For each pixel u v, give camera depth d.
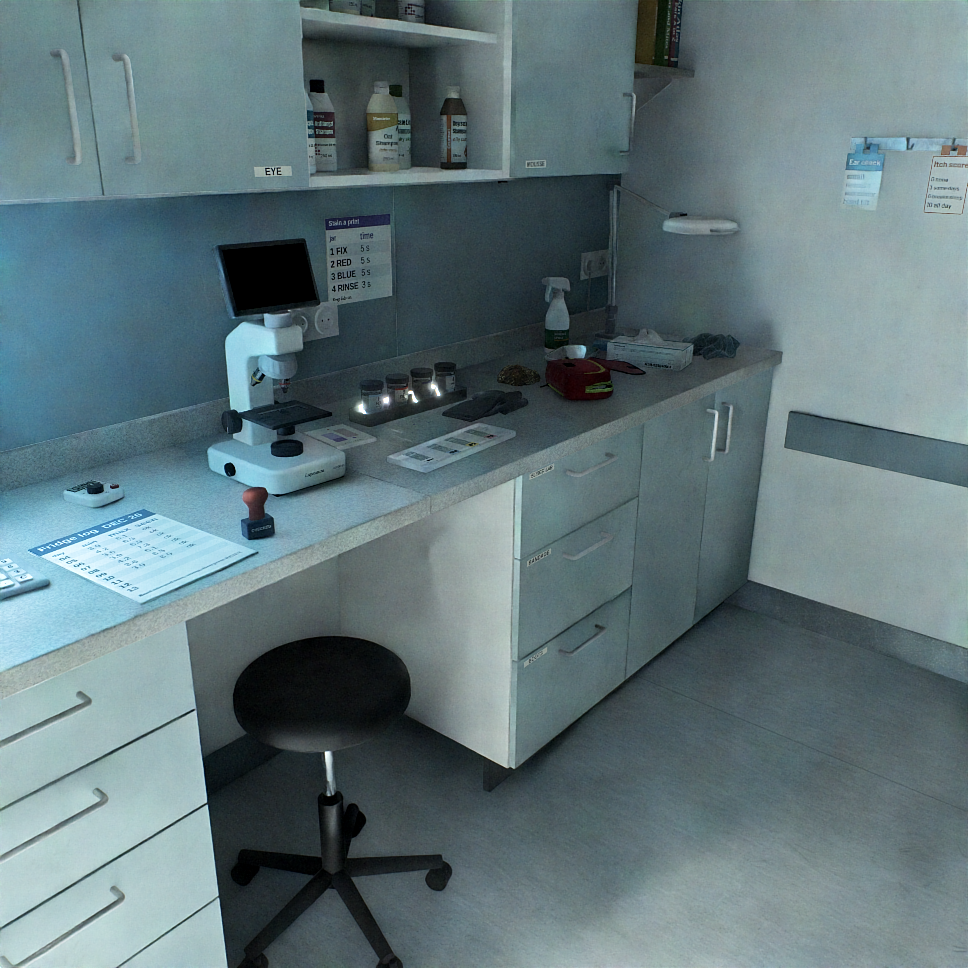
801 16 2.530
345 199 2.136
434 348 2.488
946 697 2.661
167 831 1.395
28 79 1.251
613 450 2.184
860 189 2.525
